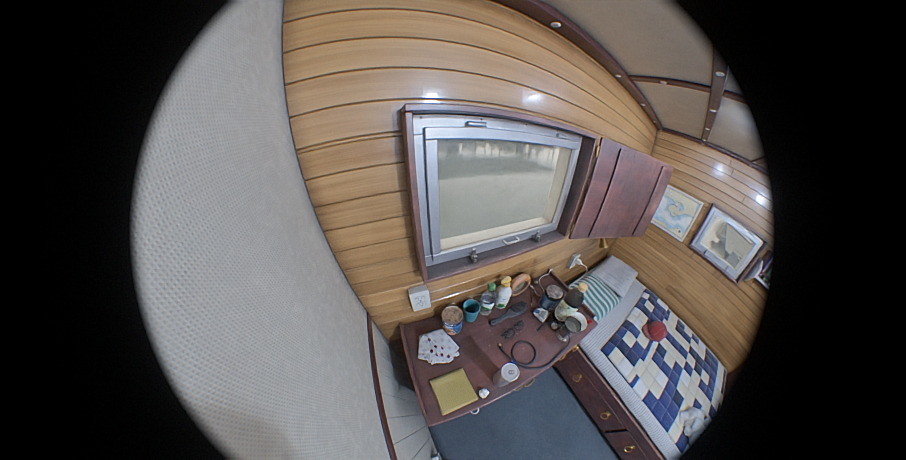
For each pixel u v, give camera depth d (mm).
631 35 150
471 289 745
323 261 343
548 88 370
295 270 223
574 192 610
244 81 85
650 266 1077
